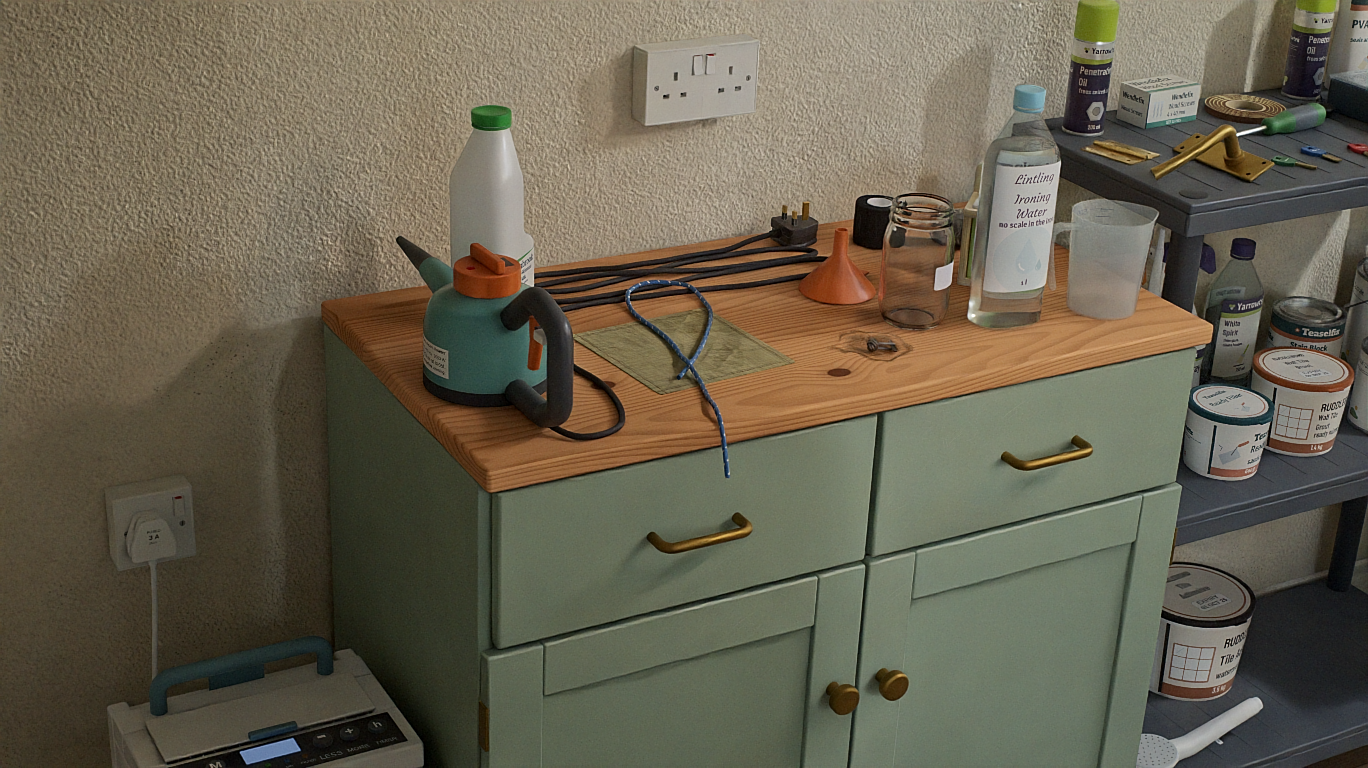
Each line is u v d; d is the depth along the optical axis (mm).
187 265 2115
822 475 2039
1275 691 2936
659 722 2071
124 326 2107
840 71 2429
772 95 2394
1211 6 2684
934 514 2139
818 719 2173
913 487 2108
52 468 2129
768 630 2086
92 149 2018
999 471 2162
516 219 2077
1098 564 2310
